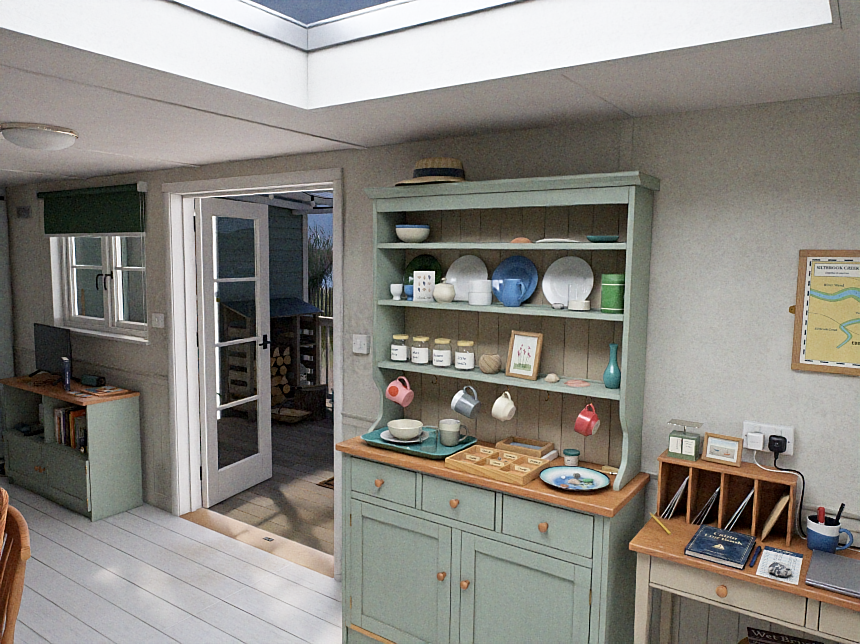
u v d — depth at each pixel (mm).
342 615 2647
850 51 1491
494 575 2219
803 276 1952
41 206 4638
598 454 2344
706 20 1419
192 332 3923
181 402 3893
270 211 6641
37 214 4669
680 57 1551
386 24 1891
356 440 2610
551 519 2069
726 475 2037
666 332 2211
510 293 2318
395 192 2505
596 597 2003
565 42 1604
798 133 1943
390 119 2301
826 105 1898
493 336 2555
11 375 4991
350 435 3079
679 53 1492
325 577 3216
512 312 2288
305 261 7084
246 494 4309
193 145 2911
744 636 2137
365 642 2601
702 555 1829
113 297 4352
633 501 2154
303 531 3746
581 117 2229
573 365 2372
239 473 4305
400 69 1895
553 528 2067
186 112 2227
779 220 1990
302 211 6800
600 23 1551
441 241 2660
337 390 3082
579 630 2044
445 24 1796
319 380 6883
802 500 1966
